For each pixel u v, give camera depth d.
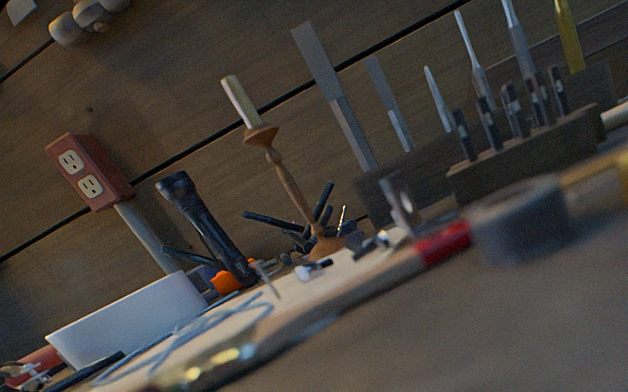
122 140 0.654
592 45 0.533
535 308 0.128
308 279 0.347
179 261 0.748
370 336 0.169
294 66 0.607
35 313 0.798
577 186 0.242
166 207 0.703
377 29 0.586
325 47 0.596
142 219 0.713
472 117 0.639
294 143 0.657
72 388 0.422
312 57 0.427
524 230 0.161
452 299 0.167
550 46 0.534
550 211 0.161
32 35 0.585
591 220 0.181
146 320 0.460
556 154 0.319
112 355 0.440
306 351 0.188
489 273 0.176
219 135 0.690
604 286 0.122
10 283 0.768
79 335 0.437
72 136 0.613
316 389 0.145
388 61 0.604
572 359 0.097
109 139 0.653
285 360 0.190
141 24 0.582
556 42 0.532
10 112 0.633
